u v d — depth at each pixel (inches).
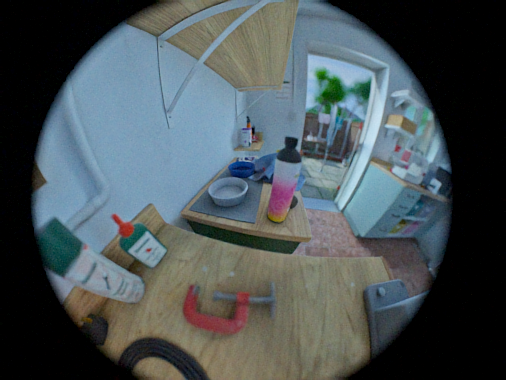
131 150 6.21
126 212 6.47
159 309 3.90
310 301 4.34
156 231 9.02
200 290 5.37
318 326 3.01
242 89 24.04
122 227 4.23
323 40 12.11
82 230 2.94
